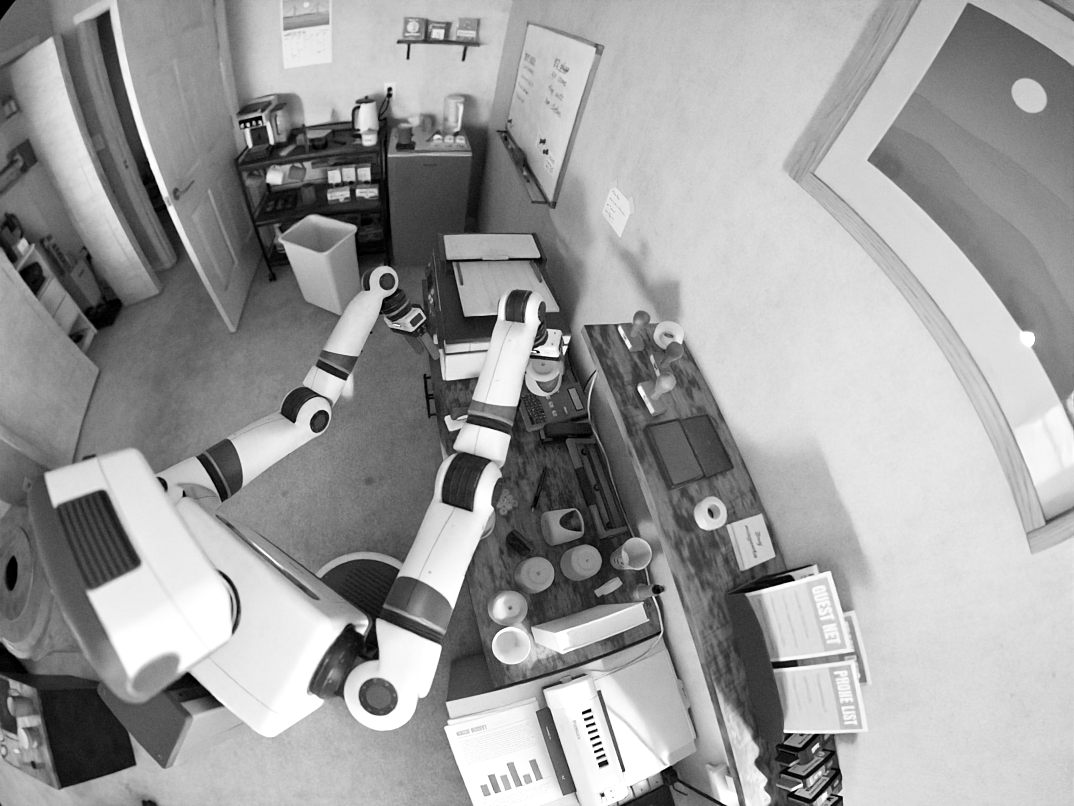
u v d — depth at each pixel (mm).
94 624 90
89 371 1211
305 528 1382
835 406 418
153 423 1342
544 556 884
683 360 681
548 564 790
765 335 521
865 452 377
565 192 1119
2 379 505
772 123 397
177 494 374
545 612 813
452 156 1688
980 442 226
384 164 1961
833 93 288
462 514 509
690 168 590
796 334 465
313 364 1785
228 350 1682
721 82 450
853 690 273
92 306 1445
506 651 740
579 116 912
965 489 243
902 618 303
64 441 966
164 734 158
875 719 299
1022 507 164
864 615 361
